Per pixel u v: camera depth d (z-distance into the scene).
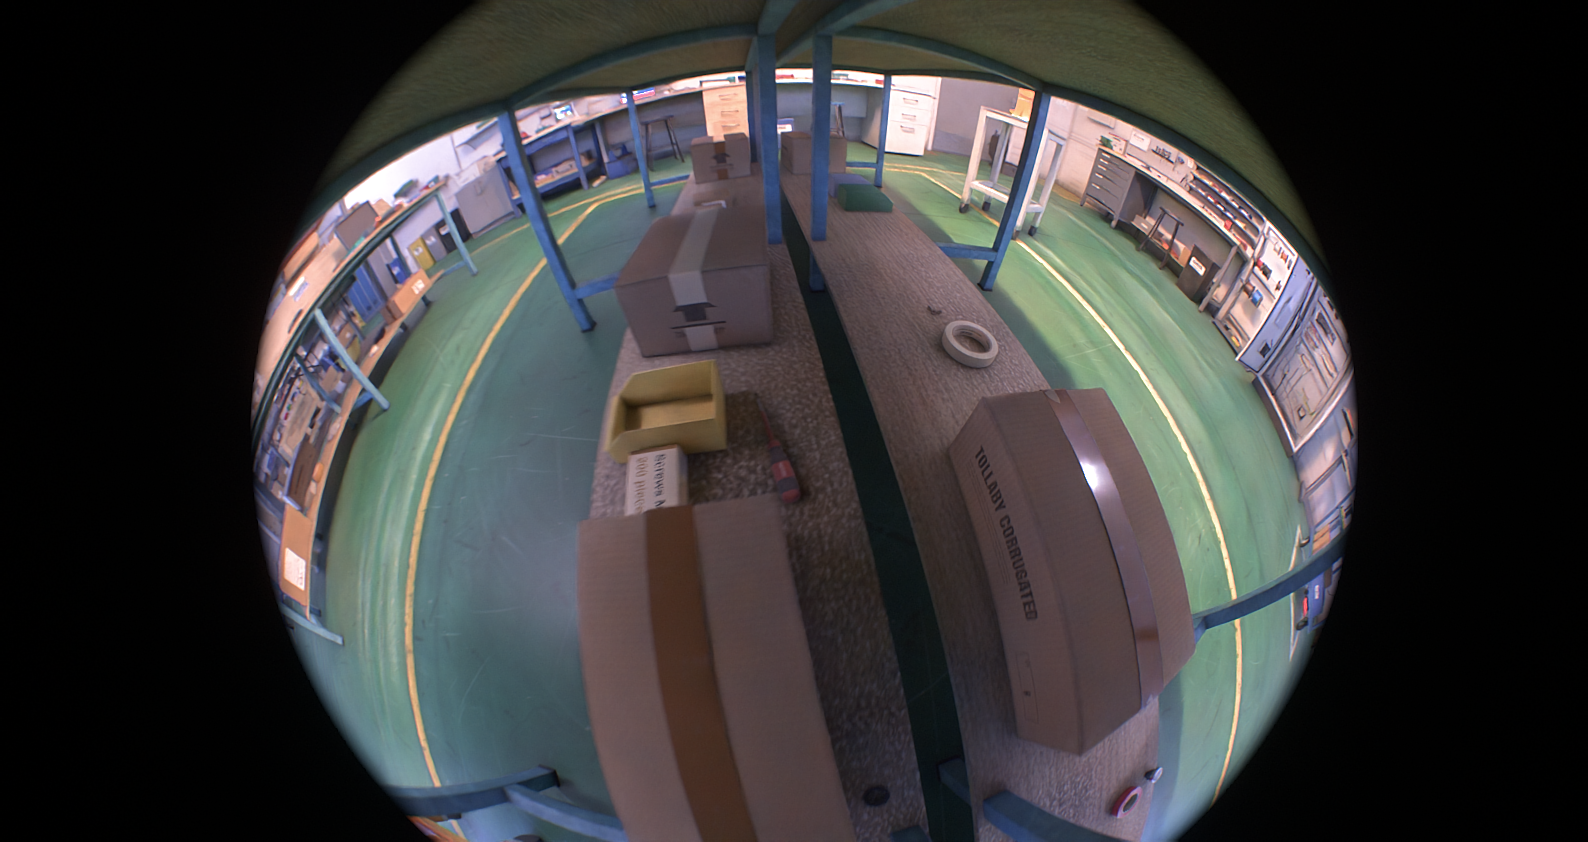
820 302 0.933
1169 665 0.158
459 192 1.579
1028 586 0.280
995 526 0.347
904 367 0.553
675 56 0.491
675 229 0.543
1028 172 0.623
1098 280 1.222
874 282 0.697
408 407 0.767
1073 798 0.155
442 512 0.551
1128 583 0.224
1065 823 0.083
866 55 0.651
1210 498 0.552
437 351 0.953
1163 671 0.157
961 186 1.872
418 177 1.177
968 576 0.368
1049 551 0.256
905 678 0.438
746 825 0.138
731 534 0.282
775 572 0.265
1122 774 0.145
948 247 0.863
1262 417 0.783
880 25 0.292
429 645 0.350
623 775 0.154
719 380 0.481
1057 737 0.178
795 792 0.161
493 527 0.550
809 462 0.456
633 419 0.490
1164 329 1.064
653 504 0.378
